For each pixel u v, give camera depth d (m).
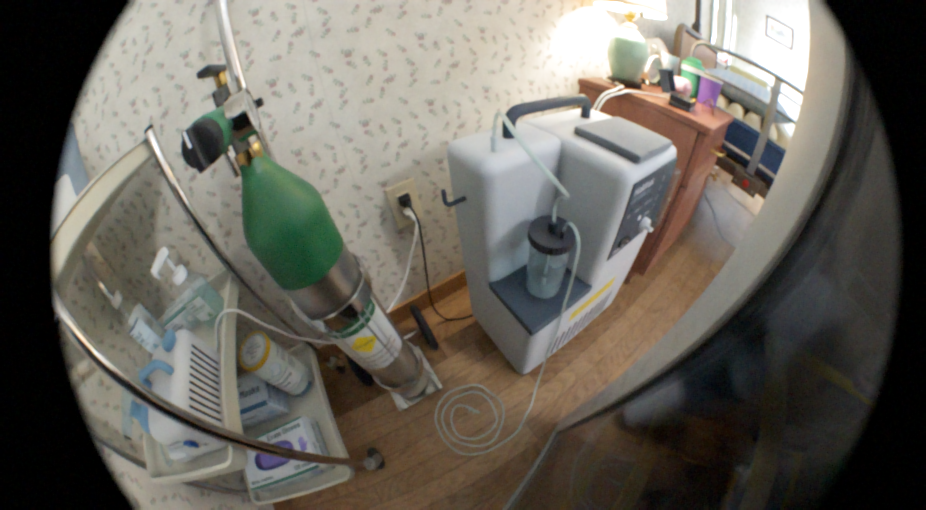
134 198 0.168
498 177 0.344
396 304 0.778
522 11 0.425
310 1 0.227
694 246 0.943
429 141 0.531
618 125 0.387
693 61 0.500
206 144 0.095
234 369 0.243
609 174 0.326
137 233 0.195
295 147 0.374
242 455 0.158
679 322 0.173
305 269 0.251
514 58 0.501
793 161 0.054
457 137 0.562
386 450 0.545
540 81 0.579
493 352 0.738
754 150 0.526
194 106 0.202
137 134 0.126
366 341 0.380
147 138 0.124
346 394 0.655
